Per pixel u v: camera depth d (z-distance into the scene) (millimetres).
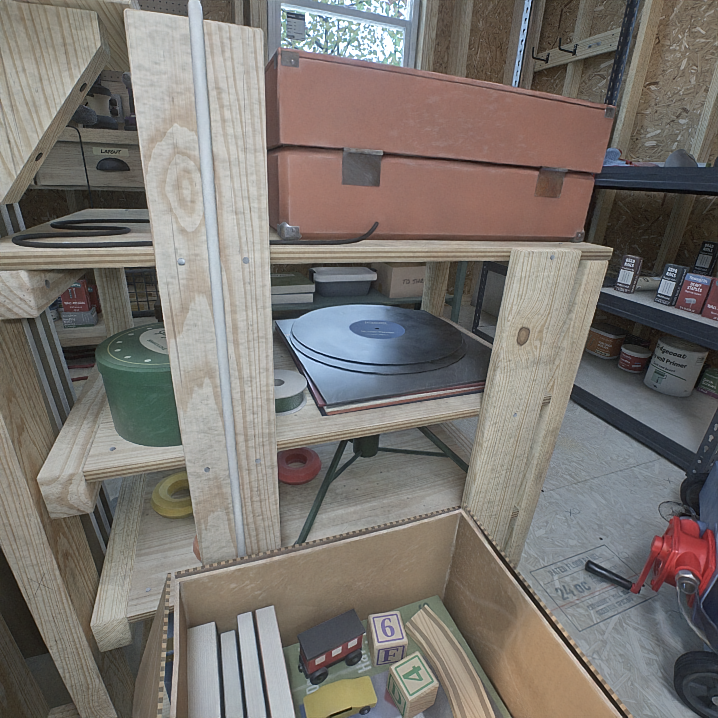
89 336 1553
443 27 2250
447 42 2290
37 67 269
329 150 383
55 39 267
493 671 456
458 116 407
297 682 445
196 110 277
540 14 2270
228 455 393
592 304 527
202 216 310
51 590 403
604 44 1940
